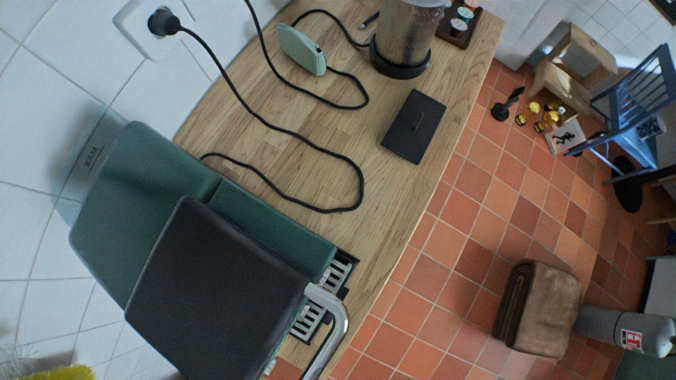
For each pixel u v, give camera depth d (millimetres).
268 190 394
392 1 282
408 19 301
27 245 204
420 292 1224
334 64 440
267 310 127
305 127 415
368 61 442
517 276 1174
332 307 132
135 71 273
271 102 424
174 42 278
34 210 204
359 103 424
